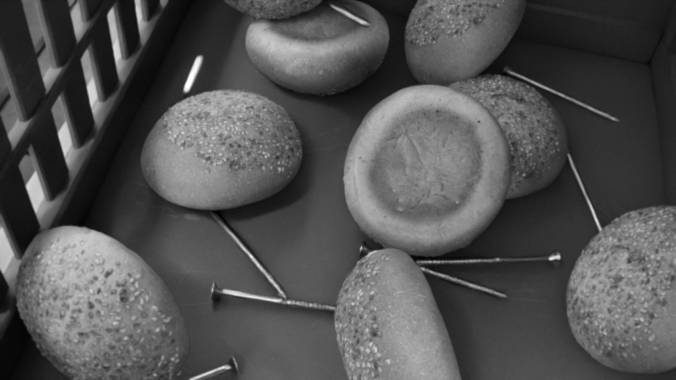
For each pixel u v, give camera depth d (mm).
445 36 391
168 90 417
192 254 353
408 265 278
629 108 434
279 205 374
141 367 266
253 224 366
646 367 295
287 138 359
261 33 396
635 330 290
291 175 360
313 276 350
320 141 402
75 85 334
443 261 351
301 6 393
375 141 342
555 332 340
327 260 356
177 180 341
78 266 258
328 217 372
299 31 398
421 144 341
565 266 363
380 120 344
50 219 328
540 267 362
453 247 336
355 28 399
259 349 326
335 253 359
